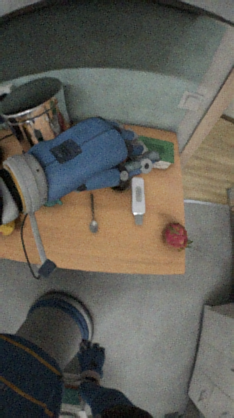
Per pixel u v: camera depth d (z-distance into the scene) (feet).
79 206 1.792
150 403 3.357
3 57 0.795
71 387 2.809
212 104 1.560
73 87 1.505
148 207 1.867
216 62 0.980
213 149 6.053
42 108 1.057
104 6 0.493
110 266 1.671
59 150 0.693
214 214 5.268
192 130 2.156
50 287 4.209
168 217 1.863
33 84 1.083
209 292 4.596
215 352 2.965
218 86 1.292
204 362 3.222
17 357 1.356
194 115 1.858
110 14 0.595
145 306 4.347
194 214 5.180
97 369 1.659
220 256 4.922
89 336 3.627
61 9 0.445
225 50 0.784
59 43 0.869
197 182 5.503
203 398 2.426
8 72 1.038
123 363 3.814
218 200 5.429
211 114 1.728
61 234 1.699
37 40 0.752
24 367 1.268
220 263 4.864
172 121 2.024
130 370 3.757
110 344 3.959
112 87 1.540
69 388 2.736
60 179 0.685
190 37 0.764
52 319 2.871
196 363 3.567
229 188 5.635
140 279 4.528
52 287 4.216
